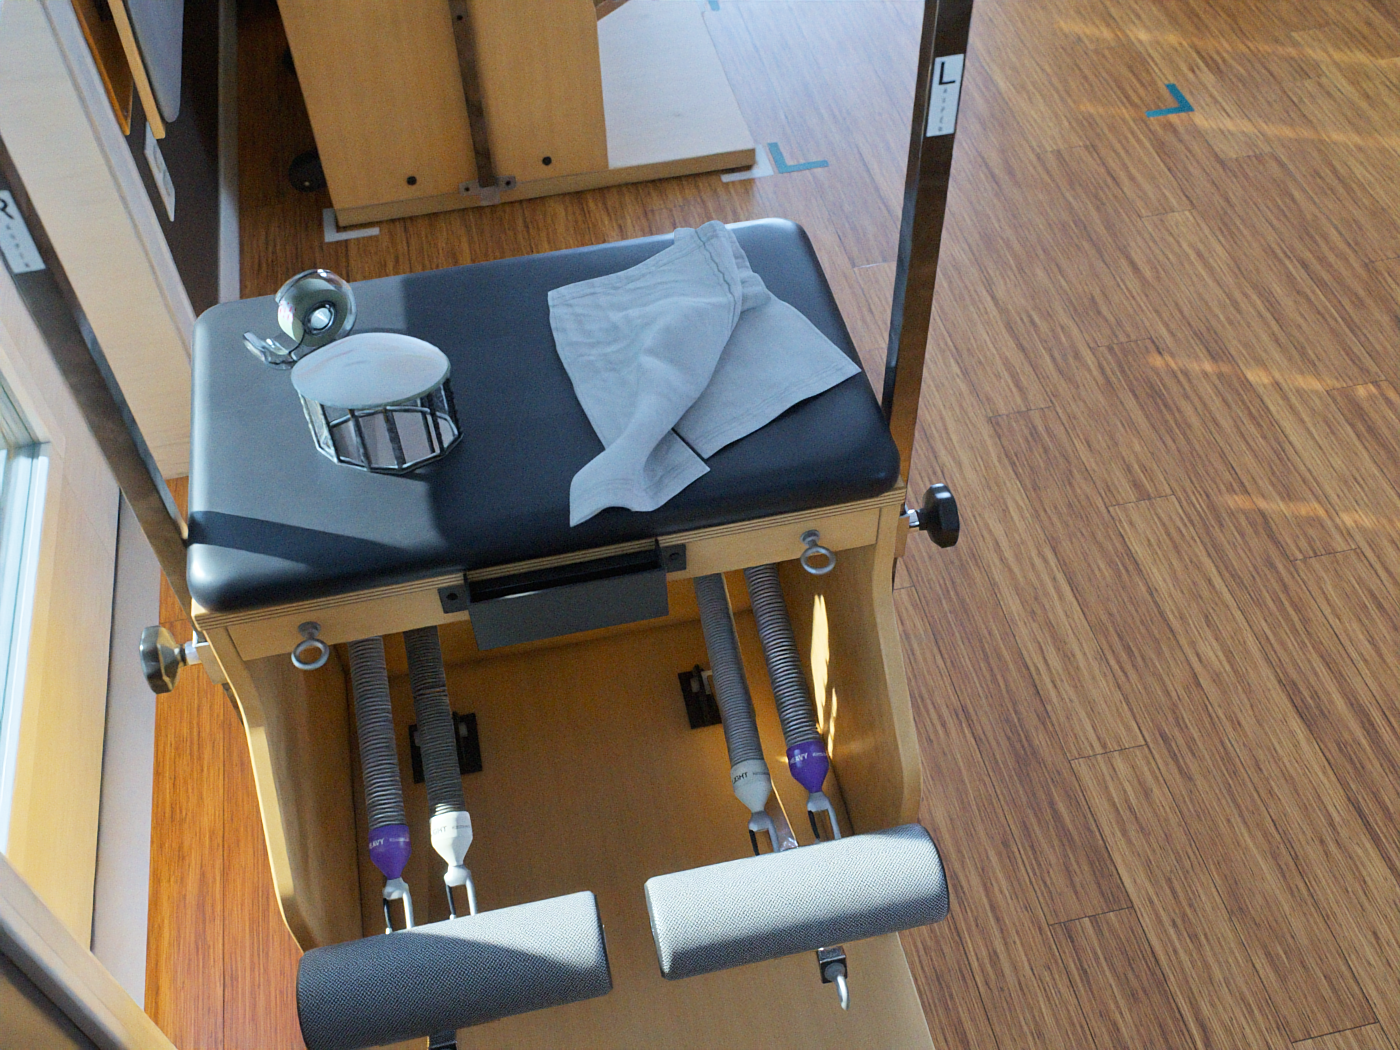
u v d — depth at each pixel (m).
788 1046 1.431
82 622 1.717
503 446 1.143
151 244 1.729
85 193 1.632
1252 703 1.728
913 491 1.959
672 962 1.131
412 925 1.221
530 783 1.631
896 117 2.524
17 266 0.889
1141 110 2.522
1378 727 1.703
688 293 1.220
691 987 1.473
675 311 1.182
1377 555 1.870
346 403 1.065
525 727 1.679
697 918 1.133
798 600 1.637
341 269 2.289
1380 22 2.688
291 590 1.078
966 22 0.902
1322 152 2.432
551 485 1.115
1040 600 1.835
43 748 1.515
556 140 2.309
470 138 2.272
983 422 2.040
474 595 1.127
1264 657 1.771
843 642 1.427
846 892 1.146
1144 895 1.572
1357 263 2.245
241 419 1.169
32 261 0.888
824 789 1.589
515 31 2.147
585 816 1.602
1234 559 1.871
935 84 0.932
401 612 1.148
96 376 0.968
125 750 1.714
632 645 1.752
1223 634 1.794
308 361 1.089
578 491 1.086
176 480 2.001
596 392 1.177
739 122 2.453
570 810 1.607
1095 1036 1.473
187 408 1.911
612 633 1.758
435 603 1.148
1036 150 2.453
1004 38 2.680
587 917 1.136
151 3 1.579
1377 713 1.715
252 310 1.256
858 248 2.295
